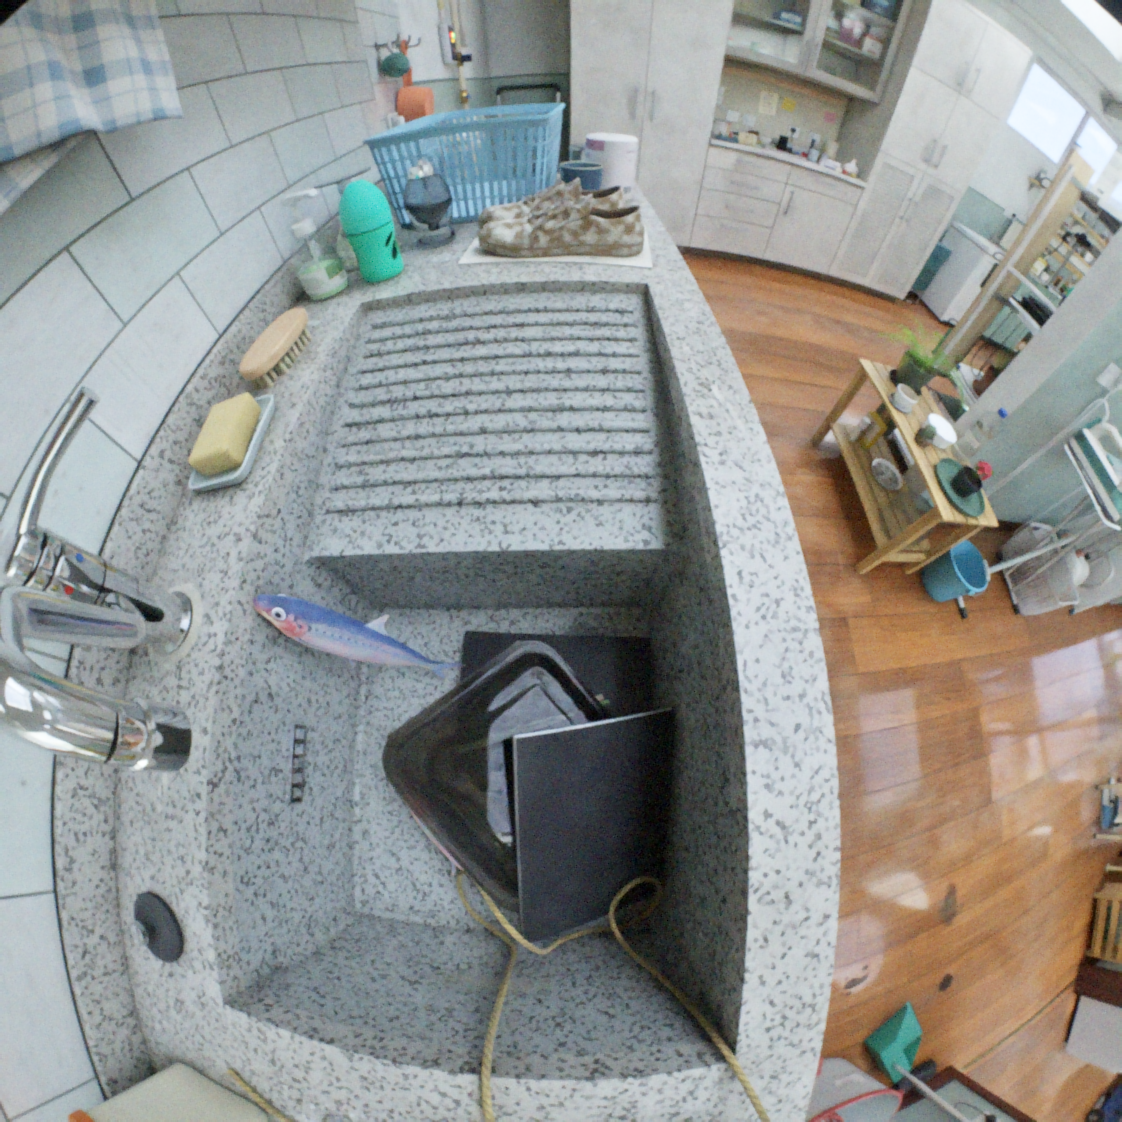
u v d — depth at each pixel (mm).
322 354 377
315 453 377
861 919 803
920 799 933
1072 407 580
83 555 158
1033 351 554
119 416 219
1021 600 1147
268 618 299
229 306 325
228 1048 122
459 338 413
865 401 1593
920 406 985
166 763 89
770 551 274
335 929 309
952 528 1319
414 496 374
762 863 197
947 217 1284
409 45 401
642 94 1117
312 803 340
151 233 179
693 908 275
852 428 1314
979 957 639
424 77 592
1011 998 496
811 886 187
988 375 897
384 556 373
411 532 374
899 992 659
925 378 903
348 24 228
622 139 438
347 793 409
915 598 1200
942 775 953
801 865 194
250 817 249
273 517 316
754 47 848
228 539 286
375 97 427
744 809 216
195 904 173
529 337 414
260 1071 118
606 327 422
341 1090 122
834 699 1081
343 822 388
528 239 417
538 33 950
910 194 1259
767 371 1635
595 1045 175
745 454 308
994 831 839
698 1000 215
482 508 378
